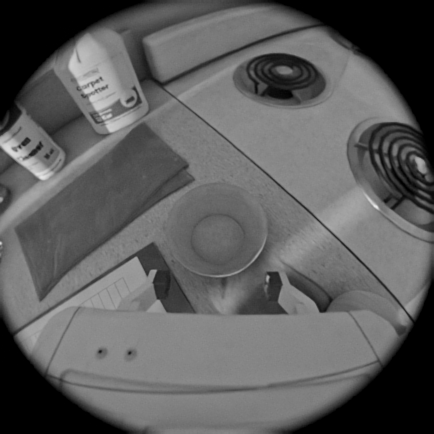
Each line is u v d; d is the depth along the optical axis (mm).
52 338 92
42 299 227
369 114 303
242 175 273
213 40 354
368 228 228
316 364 82
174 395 76
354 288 203
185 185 273
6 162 320
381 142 256
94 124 309
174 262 233
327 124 298
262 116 315
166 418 67
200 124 318
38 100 289
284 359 86
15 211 287
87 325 102
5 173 327
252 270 221
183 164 282
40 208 280
